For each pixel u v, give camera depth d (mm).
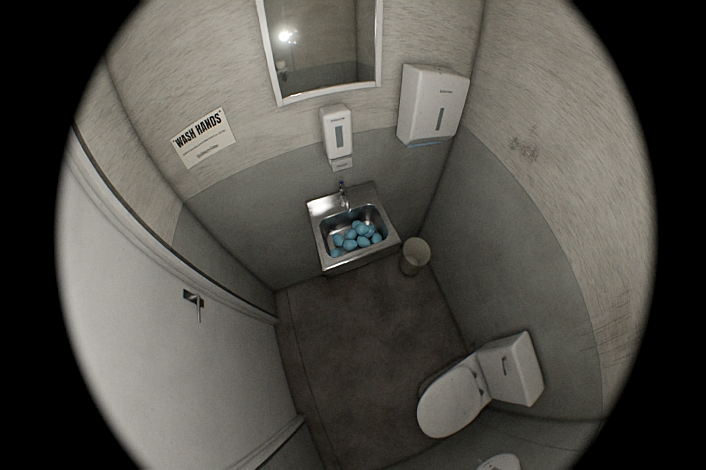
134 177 293
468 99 719
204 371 484
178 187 550
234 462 302
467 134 835
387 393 1192
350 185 995
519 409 611
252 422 587
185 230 606
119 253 232
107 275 164
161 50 155
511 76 421
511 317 789
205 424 320
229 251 1003
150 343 273
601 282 226
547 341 505
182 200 603
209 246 794
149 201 380
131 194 282
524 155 537
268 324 1371
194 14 145
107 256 175
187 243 606
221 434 358
